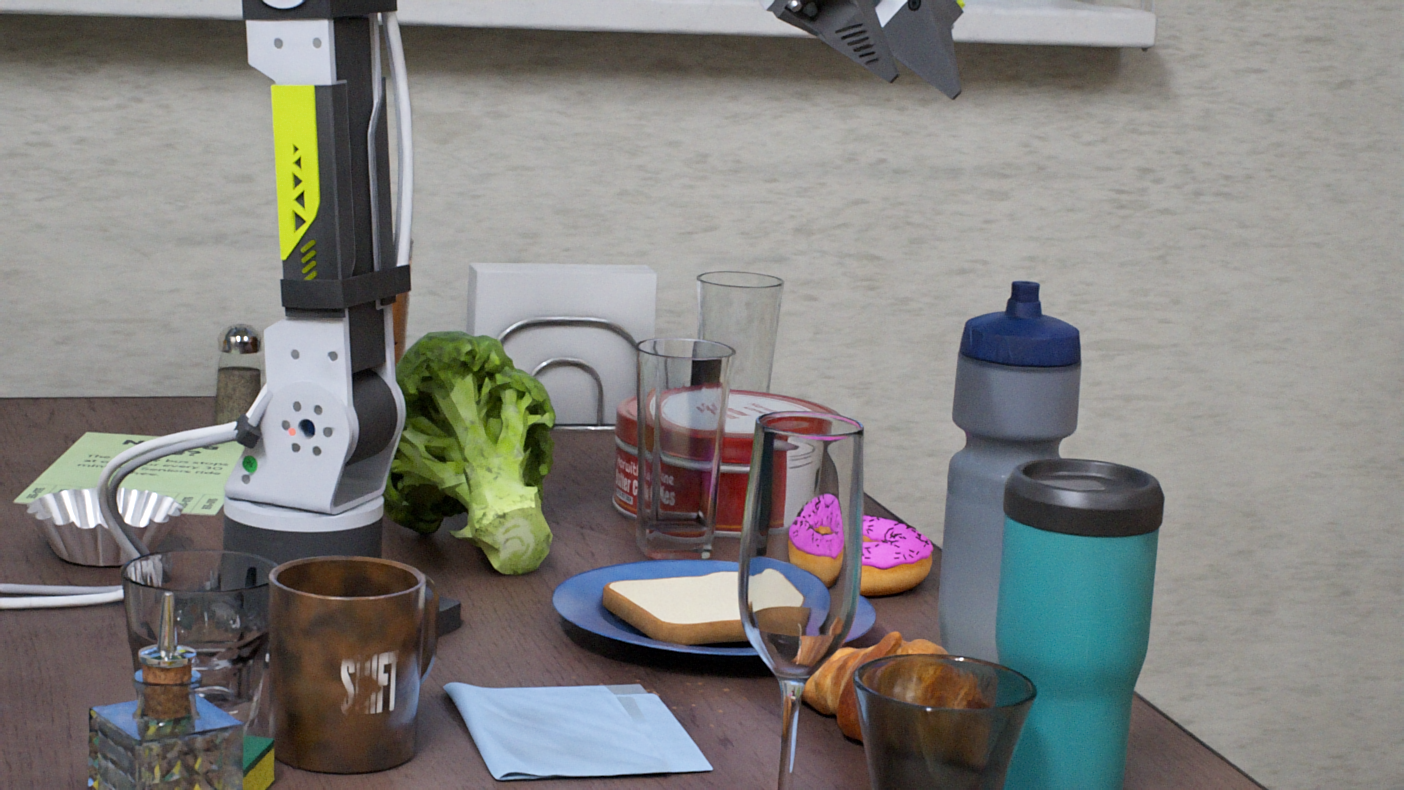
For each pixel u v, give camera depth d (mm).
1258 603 2669
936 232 2491
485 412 1912
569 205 2392
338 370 1632
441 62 2333
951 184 2484
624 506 2023
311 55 1600
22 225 2269
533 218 2385
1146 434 2594
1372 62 2572
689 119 2404
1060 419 1647
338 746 1469
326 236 1614
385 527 1957
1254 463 2633
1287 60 2547
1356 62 2567
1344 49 2561
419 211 2357
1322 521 2668
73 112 2259
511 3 2264
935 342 2515
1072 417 1656
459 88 2342
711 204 2427
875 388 2509
